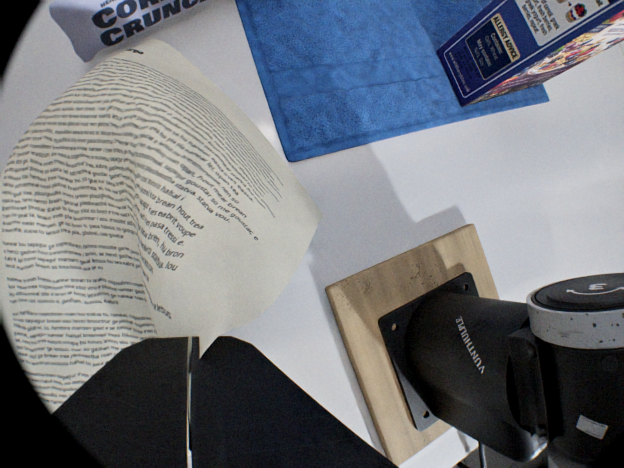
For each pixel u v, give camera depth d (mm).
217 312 83
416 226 254
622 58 490
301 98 230
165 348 72
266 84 222
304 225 166
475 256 260
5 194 141
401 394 214
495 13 229
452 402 189
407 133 265
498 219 290
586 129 384
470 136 295
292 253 131
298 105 229
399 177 256
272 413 57
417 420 210
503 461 1170
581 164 364
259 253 109
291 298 206
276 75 226
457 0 323
